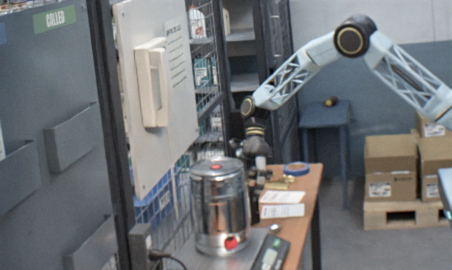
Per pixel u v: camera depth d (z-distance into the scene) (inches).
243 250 71.75
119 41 69.07
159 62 71.33
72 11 59.66
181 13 89.87
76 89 59.00
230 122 113.33
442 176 71.43
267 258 70.57
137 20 73.83
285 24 175.69
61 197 54.39
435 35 175.22
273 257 71.08
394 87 71.90
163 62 71.33
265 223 83.71
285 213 85.83
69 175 56.14
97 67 64.74
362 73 184.01
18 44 50.44
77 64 59.66
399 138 160.38
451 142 154.58
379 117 183.19
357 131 186.00
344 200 164.02
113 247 60.83
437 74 175.77
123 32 69.63
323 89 188.76
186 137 87.26
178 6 88.85
